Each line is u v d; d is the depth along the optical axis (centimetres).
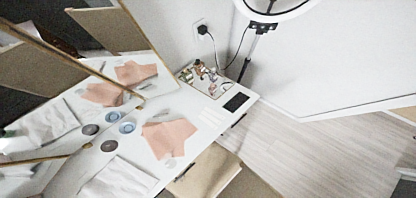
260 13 46.1
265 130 136.1
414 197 101.9
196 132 63.1
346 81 68.3
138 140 62.2
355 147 128.5
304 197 114.0
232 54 104.1
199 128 63.8
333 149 128.2
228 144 131.5
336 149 128.1
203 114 66.3
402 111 118.0
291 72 84.8
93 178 55.8
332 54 60.7
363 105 73.5
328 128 135.8
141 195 53.4
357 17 45.4
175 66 70.3
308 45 63.4
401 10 38.8
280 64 84.2
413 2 36.5
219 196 65.4
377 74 57.1
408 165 122.0
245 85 137.2
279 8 56.8
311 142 130.9
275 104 135.4
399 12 39.3
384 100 64.5
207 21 61.6
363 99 71.7
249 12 45.0
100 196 52.3
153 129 61.8
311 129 135.7
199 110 67.3
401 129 134.3
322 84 78.8
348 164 123.1
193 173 80.9
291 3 52.8
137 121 65.6
